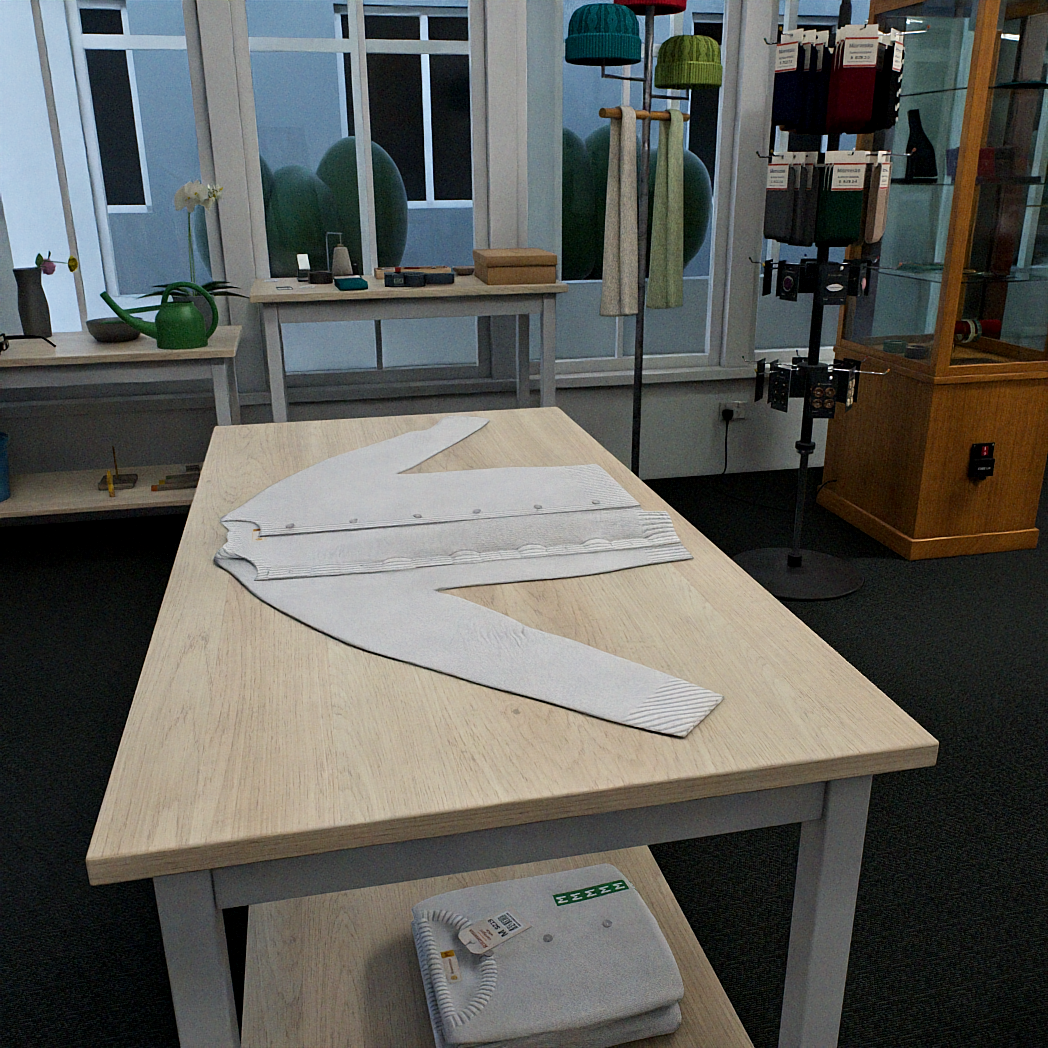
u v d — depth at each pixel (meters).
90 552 3.351
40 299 3.220
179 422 3.612
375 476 1.559
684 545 1.274
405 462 1.632
